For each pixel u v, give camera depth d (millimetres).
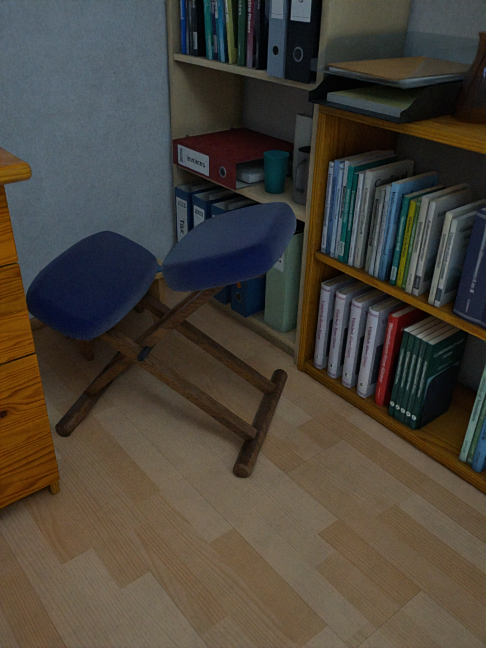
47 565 1182
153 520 1282
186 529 1263
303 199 1616
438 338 1379
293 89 1806
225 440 1498
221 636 1066
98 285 1395
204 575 1170
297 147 1754
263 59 1527
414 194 1302
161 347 1849
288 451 1469
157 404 1613
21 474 1228
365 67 1282
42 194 1754
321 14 1305
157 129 1901
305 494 1352
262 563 1196
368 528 1275
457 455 1417
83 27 1629
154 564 1189
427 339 1374
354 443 1498
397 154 1588
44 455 1244
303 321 1668
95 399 1587
